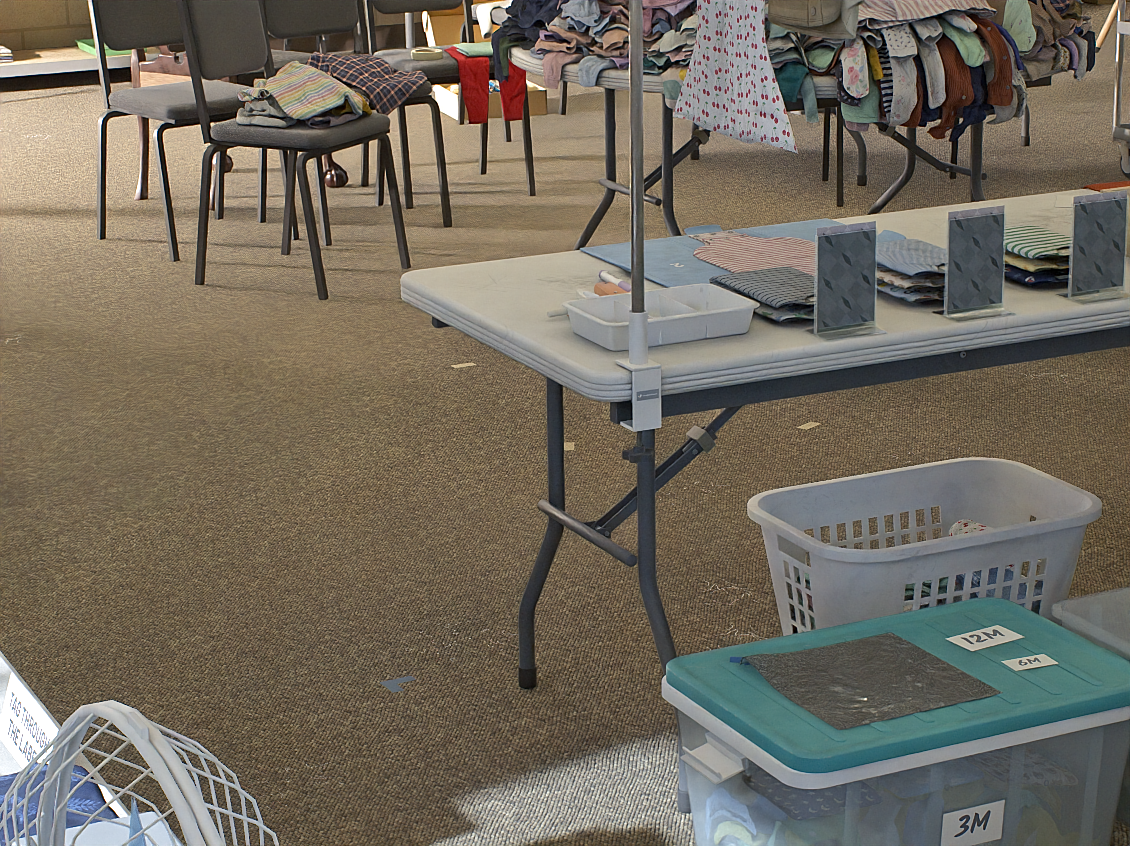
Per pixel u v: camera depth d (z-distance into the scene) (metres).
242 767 4.292
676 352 3.867
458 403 6.351
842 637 3.873
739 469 5.806
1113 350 6.732
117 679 4.669
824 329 3.984
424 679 4.647
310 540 5.386
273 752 4.348
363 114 7.591
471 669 4.689
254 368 6.691
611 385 3.766
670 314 4.024
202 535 5.427
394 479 5.774
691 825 4.054
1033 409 6.225
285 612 4.983
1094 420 6.129
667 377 3.796
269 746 4.372
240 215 8.522
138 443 6.069
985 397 6.331
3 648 4.824
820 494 4.801
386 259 7.871
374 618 4.945
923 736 3.511
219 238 8.190
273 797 4.177
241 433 6.134
